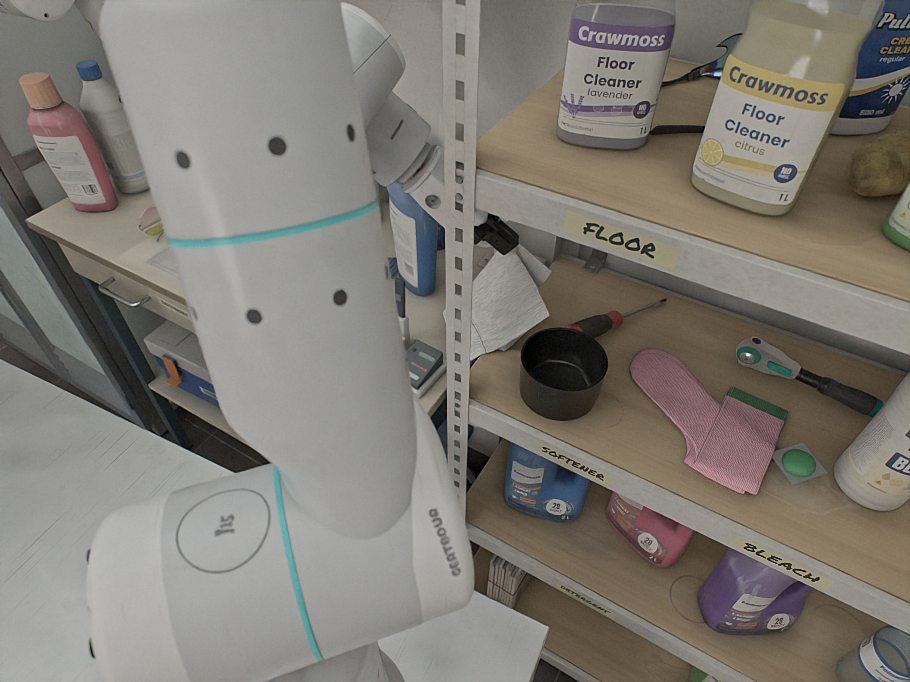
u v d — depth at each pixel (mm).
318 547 325
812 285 499
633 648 1340
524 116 691
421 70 1053
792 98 482
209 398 1537
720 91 522
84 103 1164
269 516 331
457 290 767
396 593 334
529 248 1178
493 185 605
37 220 1230
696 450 807
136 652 302
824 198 577
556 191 585
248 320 276
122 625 301
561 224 591
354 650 432
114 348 1601
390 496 328
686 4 785
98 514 794
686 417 849
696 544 1118
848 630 1015
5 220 1337
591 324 942
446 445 1337
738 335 971
